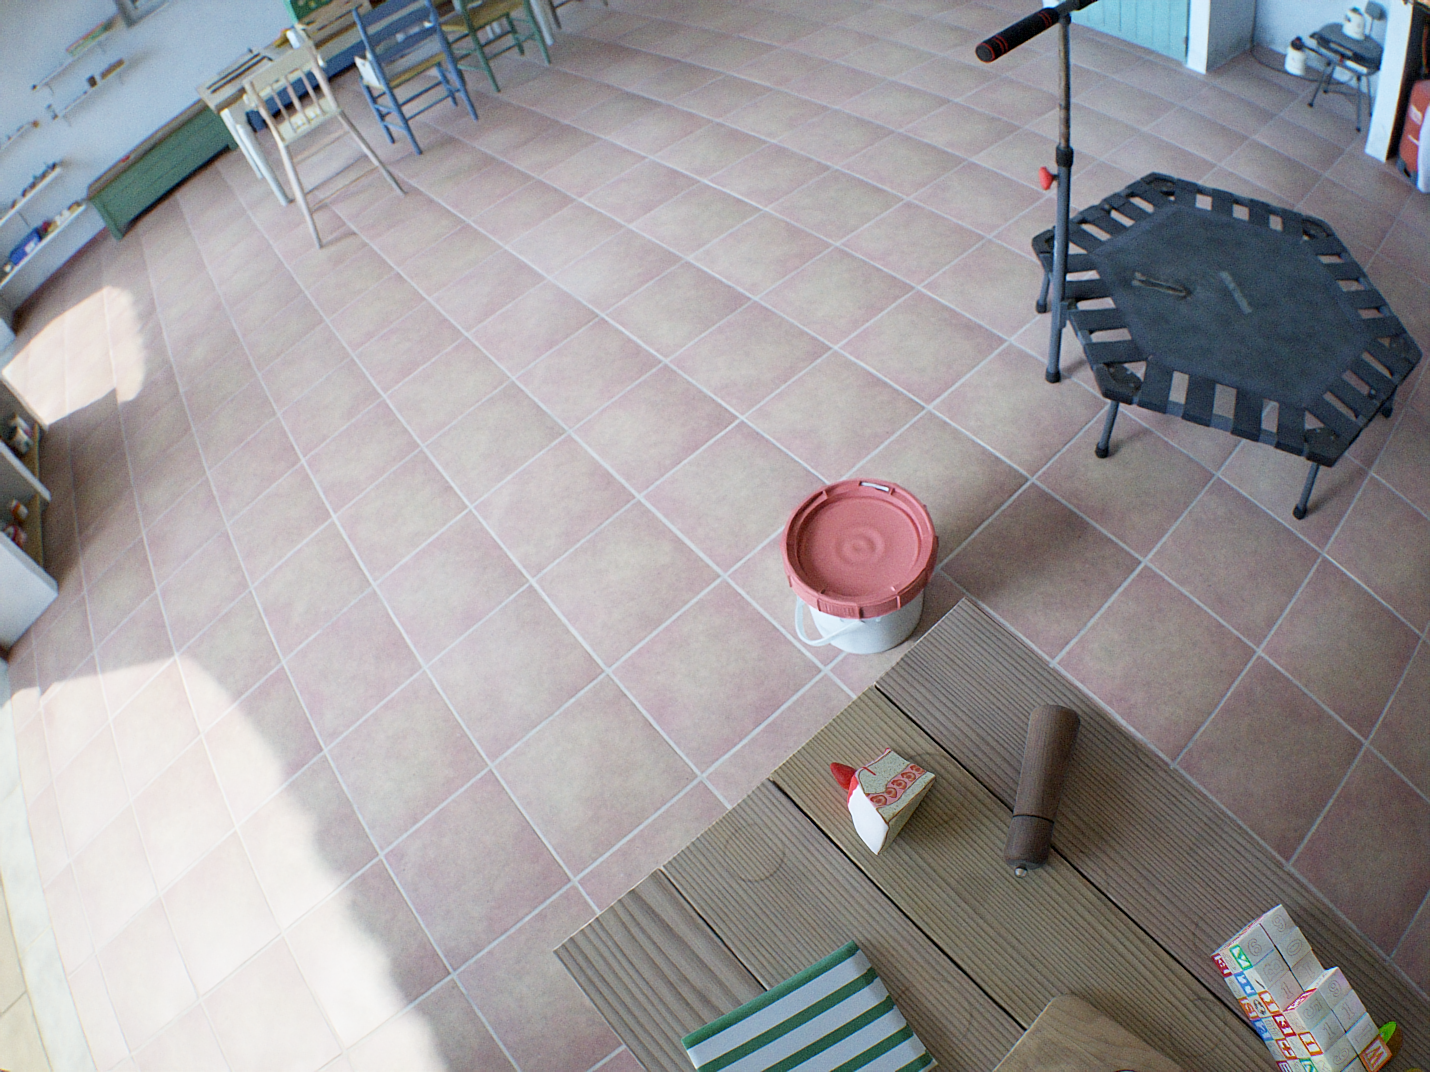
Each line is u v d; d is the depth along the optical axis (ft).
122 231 16.054
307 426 9.381
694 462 7.750
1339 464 6.298
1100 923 2.511
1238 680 5.565
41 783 7.332
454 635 7.248
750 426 7.853
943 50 11.542
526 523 7.769
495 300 9.842
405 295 10.419
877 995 2.513
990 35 11.688
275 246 12.477
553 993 5.394
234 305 11.702
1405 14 6.599
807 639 6.231
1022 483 6.916
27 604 8.681
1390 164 8.498
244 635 7.797
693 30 13.616
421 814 6.360
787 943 2.721
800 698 6.297
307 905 6.065
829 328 8.368
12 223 14.221
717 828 3.004
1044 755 2.723
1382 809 4.694
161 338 11.913
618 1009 2.690
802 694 6.312
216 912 6.143
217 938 6.000
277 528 8.532
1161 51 10.750
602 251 9.921
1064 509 6.694
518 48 14.584
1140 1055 2.174
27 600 8.656
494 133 12.695
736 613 6.806
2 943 6.228
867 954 2.644
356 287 10.886
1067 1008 2.332
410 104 14.627
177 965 5.894
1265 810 4.993
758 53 12.470
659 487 7.673
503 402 8.759
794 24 12.990
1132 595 6.147
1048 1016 2.333
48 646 8.516
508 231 10.701
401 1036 5.347
